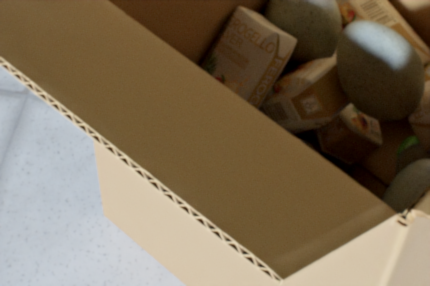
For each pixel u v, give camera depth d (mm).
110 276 668
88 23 450
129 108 389
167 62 448
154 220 628
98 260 676
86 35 437
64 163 725
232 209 350
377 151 728
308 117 654
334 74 657
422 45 702
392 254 435
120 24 465
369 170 718
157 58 447
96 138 361
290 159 412
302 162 414
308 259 342
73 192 710
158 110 399
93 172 721
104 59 422
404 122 746
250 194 366
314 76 644
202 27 638
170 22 600
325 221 374
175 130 389
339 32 681
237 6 659
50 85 377
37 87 375
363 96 629
